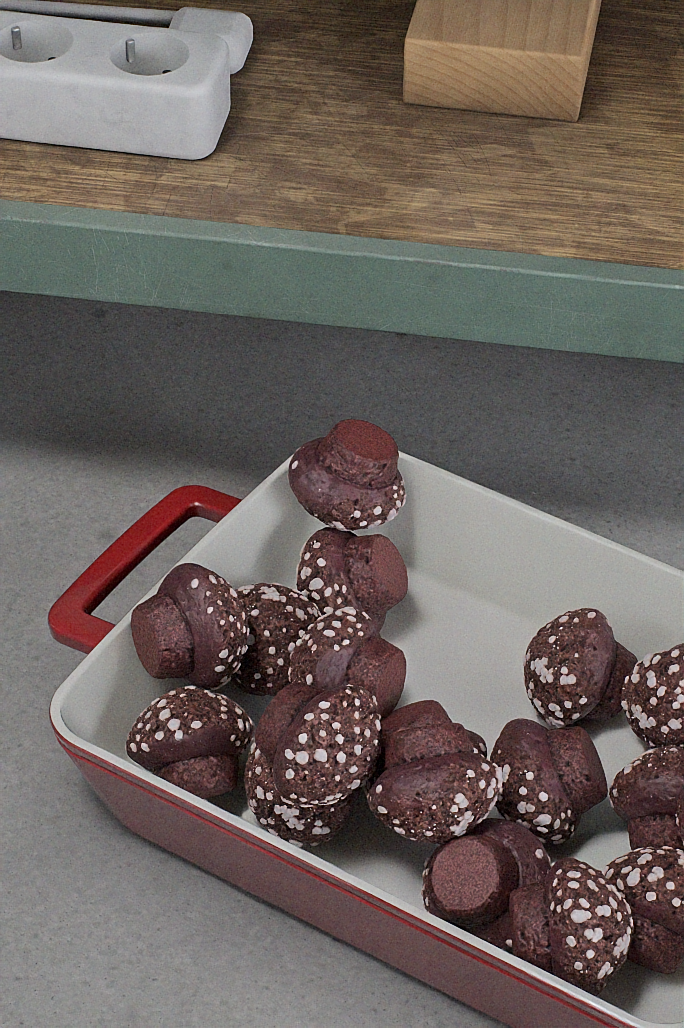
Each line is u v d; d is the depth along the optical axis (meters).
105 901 1.154
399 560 1.256
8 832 1.184
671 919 1.087
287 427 1.402
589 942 1.053
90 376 1.433
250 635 1.198
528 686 1.215
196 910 1.151
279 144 1.261
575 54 1.255
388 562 1.246
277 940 1.139
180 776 1.153
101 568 1.229
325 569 1.234
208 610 1.155
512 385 1.433
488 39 1.264
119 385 1.427
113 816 1.192
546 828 1.140
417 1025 1.106
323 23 1.345
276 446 1.390
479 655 1.261
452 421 1.408
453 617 1.278
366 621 1.179
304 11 1.354
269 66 1.313
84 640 1.196
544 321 1.196
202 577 1.163
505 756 1.145
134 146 1.246
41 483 1.365
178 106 1.226
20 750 1.222
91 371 1.436
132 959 1.130
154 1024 1.104
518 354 1.453
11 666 1.263
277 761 1.097
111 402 1.416
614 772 1.205
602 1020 1.035
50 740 1.227
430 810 1.090
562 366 1.446
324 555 1.239
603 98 1.296
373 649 1.165
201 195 1.227
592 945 1.053
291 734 1.092
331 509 1.237
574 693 1.192
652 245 1.203
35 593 1.302
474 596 1.280
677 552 1.332
